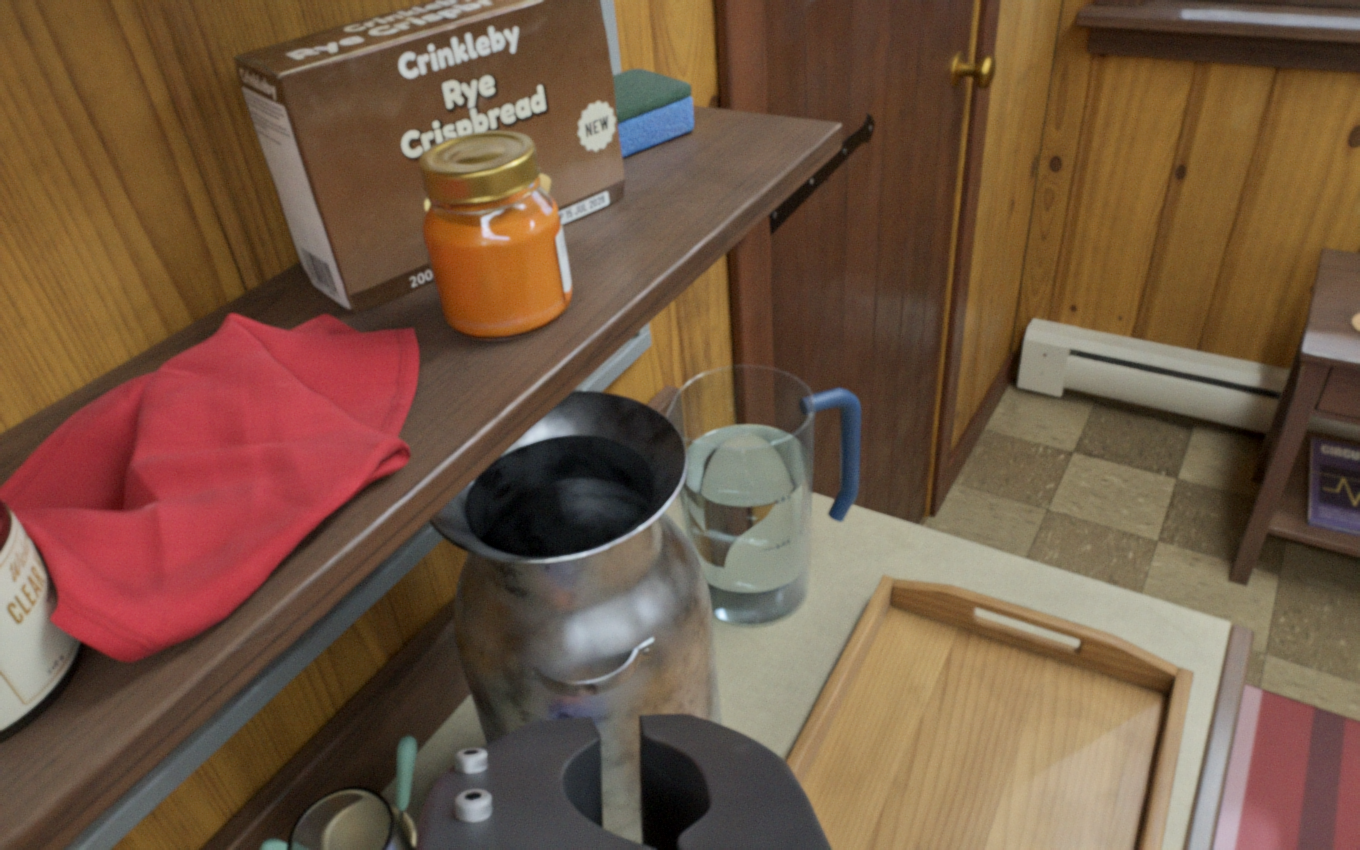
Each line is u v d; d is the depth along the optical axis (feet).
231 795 2.117
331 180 1.569
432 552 2.490
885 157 4.612
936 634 2.663
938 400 6.693
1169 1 6.572
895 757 2.375
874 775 2.342
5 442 1.483
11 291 1.479
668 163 2.122
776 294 3.942
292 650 2.114
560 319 1.630
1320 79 6.270
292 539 1.175
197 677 1.081
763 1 3.105
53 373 1.564
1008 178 6.769
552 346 1.564
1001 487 7.528
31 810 0.959
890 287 5.185
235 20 1.674
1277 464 5.966
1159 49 6.602
